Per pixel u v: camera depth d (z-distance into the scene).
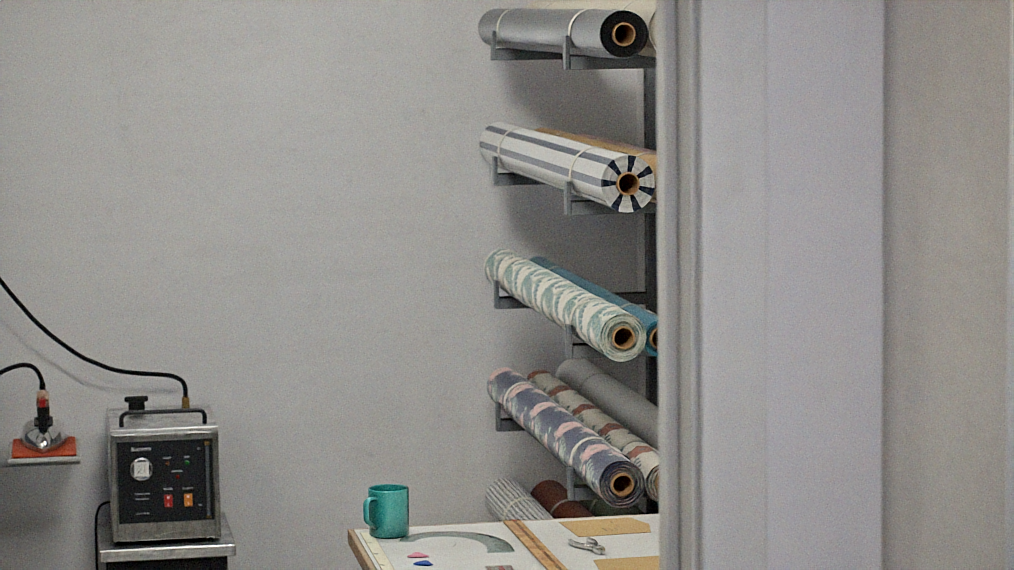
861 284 2.250
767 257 2.231
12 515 6.722
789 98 2.219
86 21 6.617
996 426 1.988
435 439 6.906
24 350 6.681
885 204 2.237
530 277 6.151
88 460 6.743
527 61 6.838
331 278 6.807
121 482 6.362
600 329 5.319
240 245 6.753
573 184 5.548
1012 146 1.943
